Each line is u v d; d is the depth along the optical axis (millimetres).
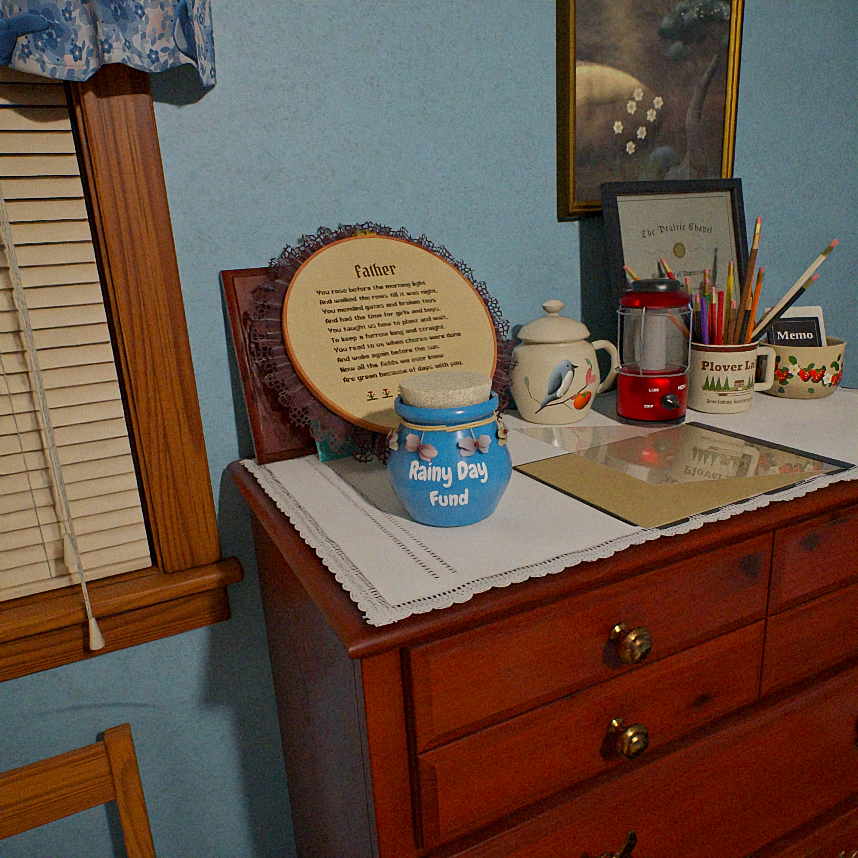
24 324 757
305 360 753
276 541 633
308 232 847
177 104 755
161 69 684
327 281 799
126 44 656
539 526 609
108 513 846
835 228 1250
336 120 831
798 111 1147
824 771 803
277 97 797
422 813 556
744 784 738
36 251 749
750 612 674
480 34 883
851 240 1276
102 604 802
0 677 799
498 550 569
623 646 571
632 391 865
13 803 759
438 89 876
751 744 726
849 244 1276
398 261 844
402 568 548
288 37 787
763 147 1132
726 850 752
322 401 749
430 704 529
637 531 584
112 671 867
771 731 737
